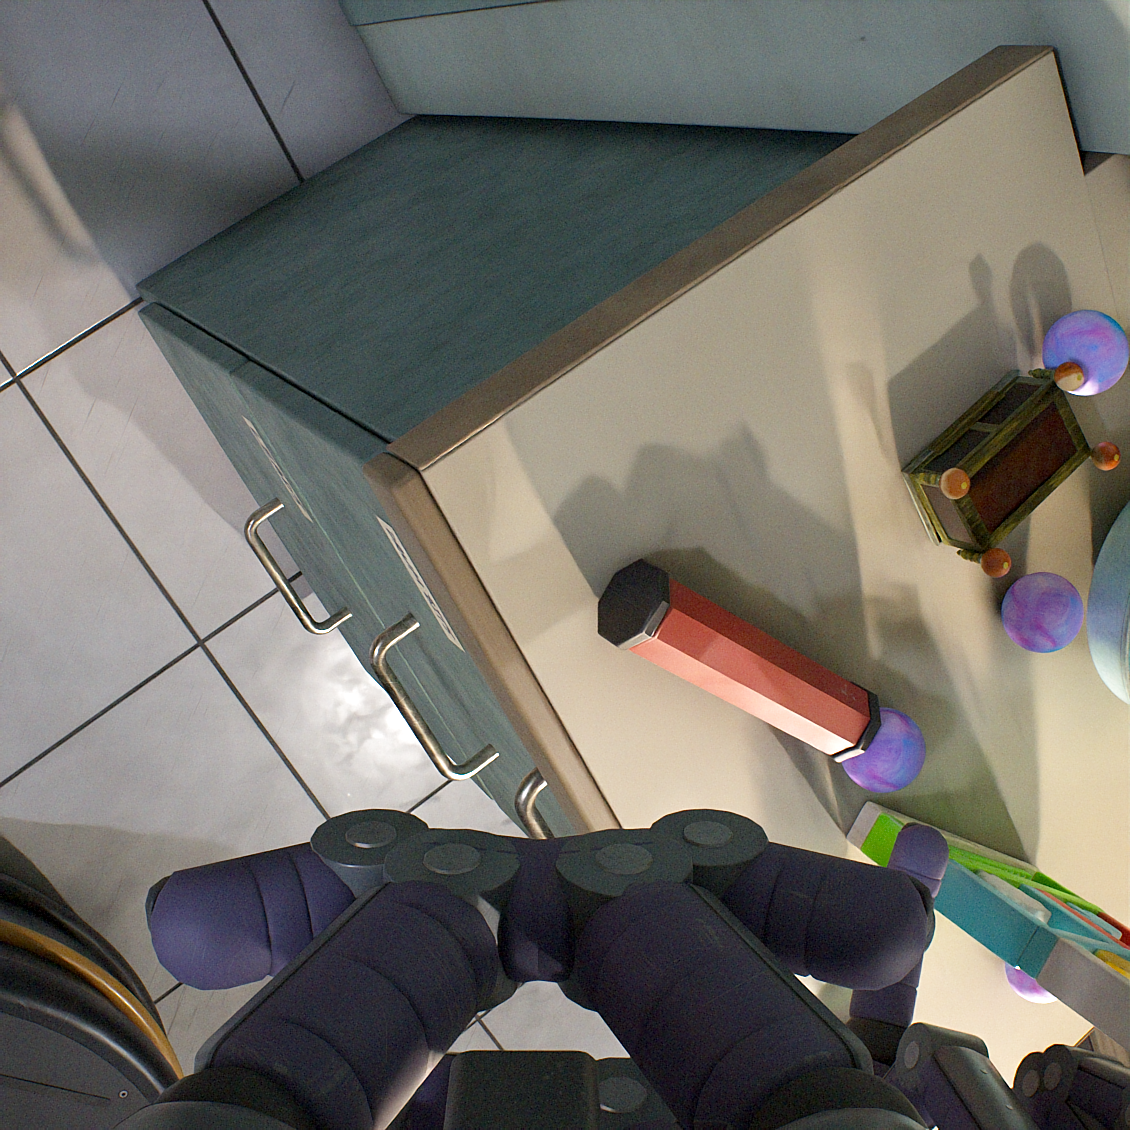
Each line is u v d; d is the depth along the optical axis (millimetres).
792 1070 156
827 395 517
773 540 525
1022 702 633
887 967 196
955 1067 383
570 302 679
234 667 1292
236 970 196
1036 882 612
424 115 1198
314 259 951
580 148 900
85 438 1156
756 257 482
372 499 661
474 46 989
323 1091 155
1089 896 714
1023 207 540
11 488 1136
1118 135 538
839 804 590
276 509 1005
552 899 199
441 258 827
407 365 702
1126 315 590
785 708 512
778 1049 158
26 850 1238
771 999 168
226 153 1143
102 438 1164
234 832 1344
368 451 637
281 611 1299
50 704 1210
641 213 744
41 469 1145
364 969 173
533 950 198
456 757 1060
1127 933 614
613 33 817
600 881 197
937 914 650
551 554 476
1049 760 658
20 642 1179
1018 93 520
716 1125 157
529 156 937
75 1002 1032
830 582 547
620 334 463
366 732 1386
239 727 1313
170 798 1298
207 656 1275
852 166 499
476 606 467
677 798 541
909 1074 401
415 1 1016
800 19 662
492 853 205
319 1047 159
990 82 514
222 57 1116
